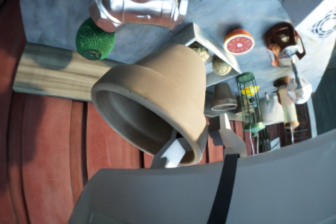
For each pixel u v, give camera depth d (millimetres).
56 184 229
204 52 289
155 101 76
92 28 188
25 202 170
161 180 77
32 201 175
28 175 187
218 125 100
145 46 324
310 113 2132
